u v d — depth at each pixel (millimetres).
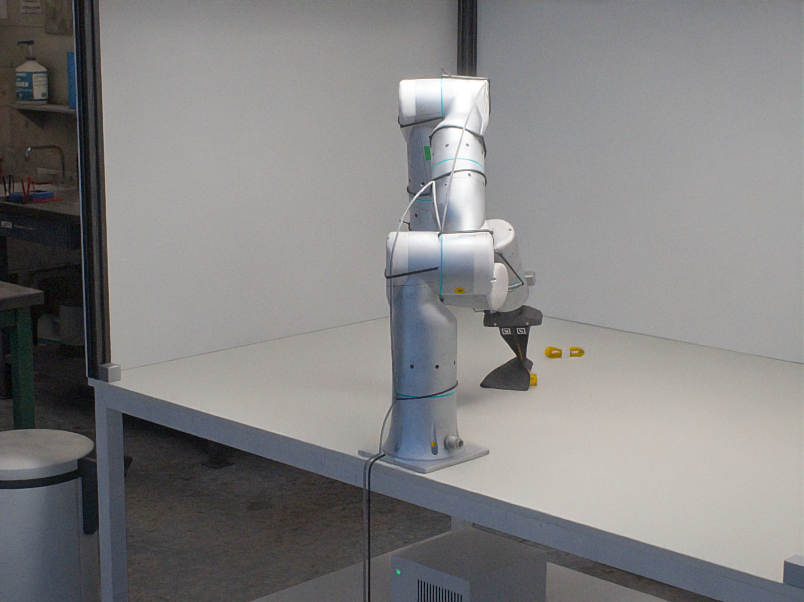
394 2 4155
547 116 4212
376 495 5669
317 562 4998
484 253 2882
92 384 3600
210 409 3333
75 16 3449
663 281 4018
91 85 3461
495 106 4336
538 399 3425
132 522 5372
